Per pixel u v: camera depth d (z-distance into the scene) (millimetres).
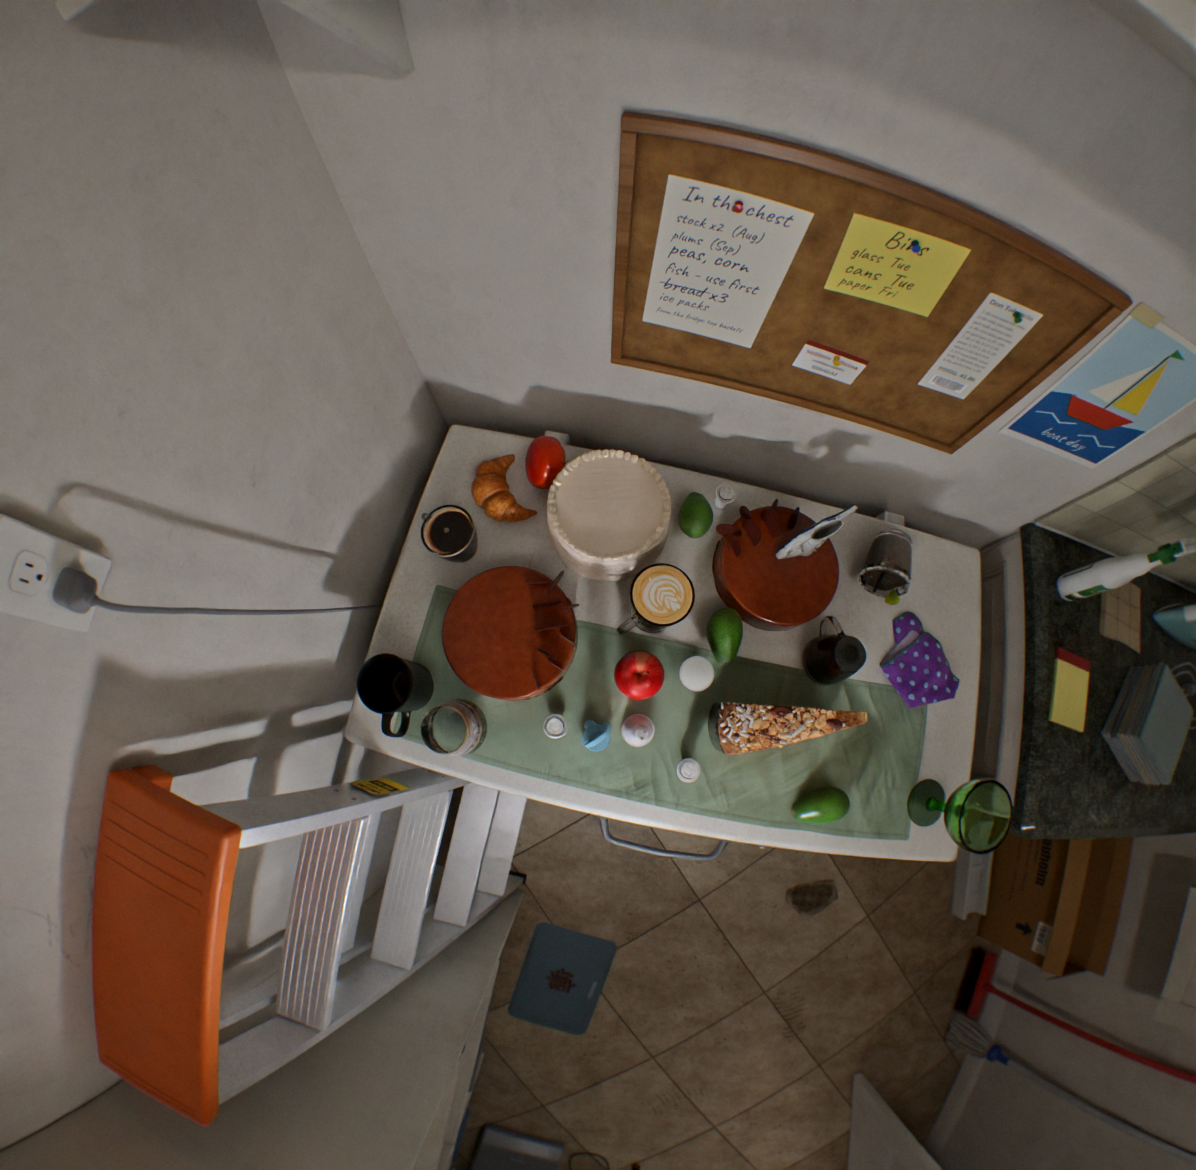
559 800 650
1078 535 700
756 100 284
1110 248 262
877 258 389
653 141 339
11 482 197
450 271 553
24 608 213
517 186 417
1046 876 1060
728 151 332
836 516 629
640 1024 1195
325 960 462
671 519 775
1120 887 844
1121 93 138
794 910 1310
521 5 232
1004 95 198
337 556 686
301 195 387
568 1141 1033
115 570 310
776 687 698
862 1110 974
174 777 401
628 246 459
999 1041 986
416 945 683
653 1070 1137
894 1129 780
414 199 445
